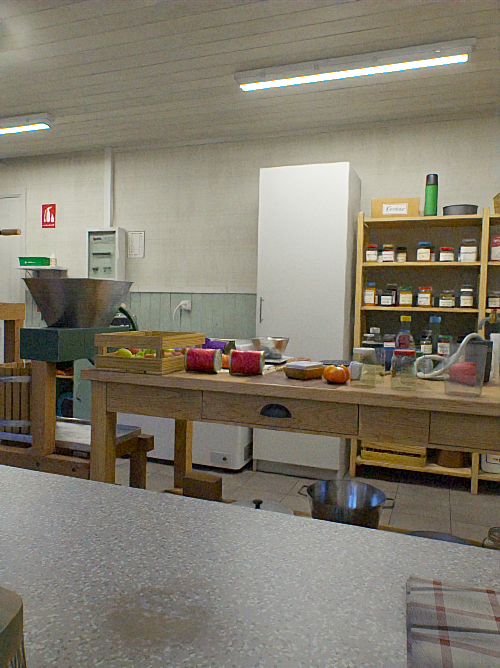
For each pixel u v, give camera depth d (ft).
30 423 7.560
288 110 11.045
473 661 0.926
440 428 4.738
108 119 11.854
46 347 6.733
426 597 1.130
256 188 12.646
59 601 1.123
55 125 12.347
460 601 1.118
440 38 7.977
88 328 7.212
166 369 5.760
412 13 7.323
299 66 8.861
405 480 10.830
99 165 14.242
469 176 10.950
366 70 8.587
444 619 1.050
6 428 7.523
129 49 8.562
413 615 1.061
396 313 11.562
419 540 1.465
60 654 0.954
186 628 1.037
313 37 8.039
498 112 10.659
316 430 5.157
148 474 10.807
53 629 1.027
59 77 9.700
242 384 5.312
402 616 1.099
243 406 5.422
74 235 14.614
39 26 7.918
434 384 5.494
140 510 1.628
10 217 15.418
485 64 8.777
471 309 10.005
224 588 1.191
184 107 11.023
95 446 6.096
